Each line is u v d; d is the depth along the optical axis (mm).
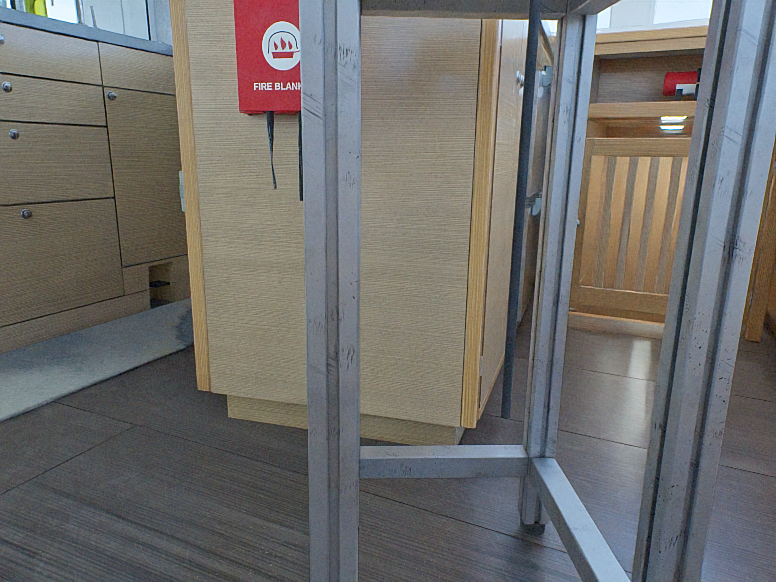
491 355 1214
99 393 1407
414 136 994
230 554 862
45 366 1554
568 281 813
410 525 933
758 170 423
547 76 1595
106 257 1925
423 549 878
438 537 906
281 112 986
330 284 435
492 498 1009
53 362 1582
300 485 1037
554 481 815
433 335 1068
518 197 390
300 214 1084
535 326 853
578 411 1352
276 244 1112
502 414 429
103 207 1893
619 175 2995
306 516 951
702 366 459
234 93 1064
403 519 947
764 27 406
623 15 2417
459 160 983
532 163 1557
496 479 1067
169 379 1495
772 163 1766
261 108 1007
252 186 1097
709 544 907
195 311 1196
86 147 1815
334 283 435
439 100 969
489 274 1078
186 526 923
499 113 1009
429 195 1010
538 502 906
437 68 958
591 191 2698
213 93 1075
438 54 953
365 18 971
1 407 1313
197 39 1059
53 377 1482
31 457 1121
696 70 2264
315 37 386
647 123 2600
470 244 1011
